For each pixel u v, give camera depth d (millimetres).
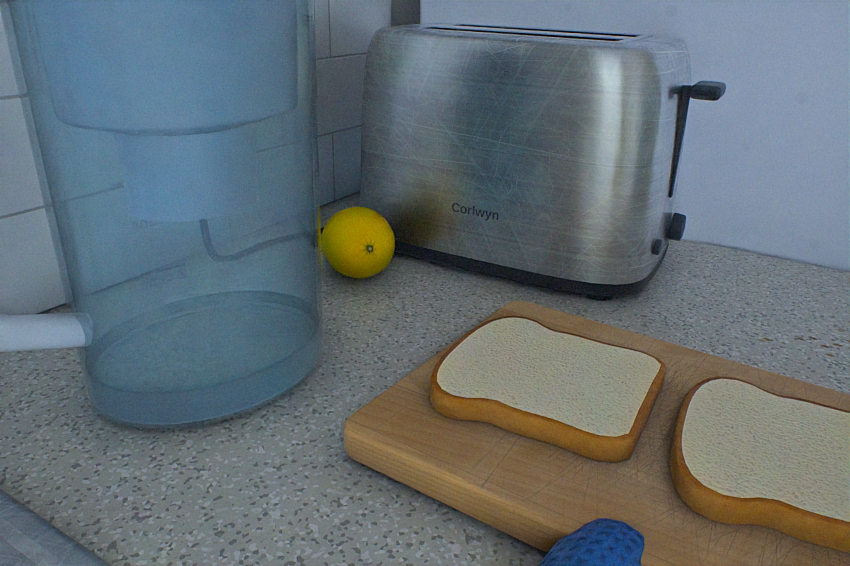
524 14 706
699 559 272
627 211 507
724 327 504
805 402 358
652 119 484
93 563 284
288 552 298
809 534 281
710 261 624
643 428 354
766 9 592
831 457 315
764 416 344
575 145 497
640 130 485
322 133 714
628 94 476
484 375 372
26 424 376
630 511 297
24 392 405
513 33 561
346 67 722
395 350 461
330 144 729
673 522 291
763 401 357
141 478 339
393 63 550
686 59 533
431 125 547
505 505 300
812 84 592
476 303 531
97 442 364
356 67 736
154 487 333
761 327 505
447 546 303
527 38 508
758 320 516
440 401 357
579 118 490
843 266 627
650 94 478
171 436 370
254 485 336
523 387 362
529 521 294
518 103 507
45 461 348
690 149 664
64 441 364
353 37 720
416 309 519
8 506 313
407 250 600
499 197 539
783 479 299
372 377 430
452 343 433
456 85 526
